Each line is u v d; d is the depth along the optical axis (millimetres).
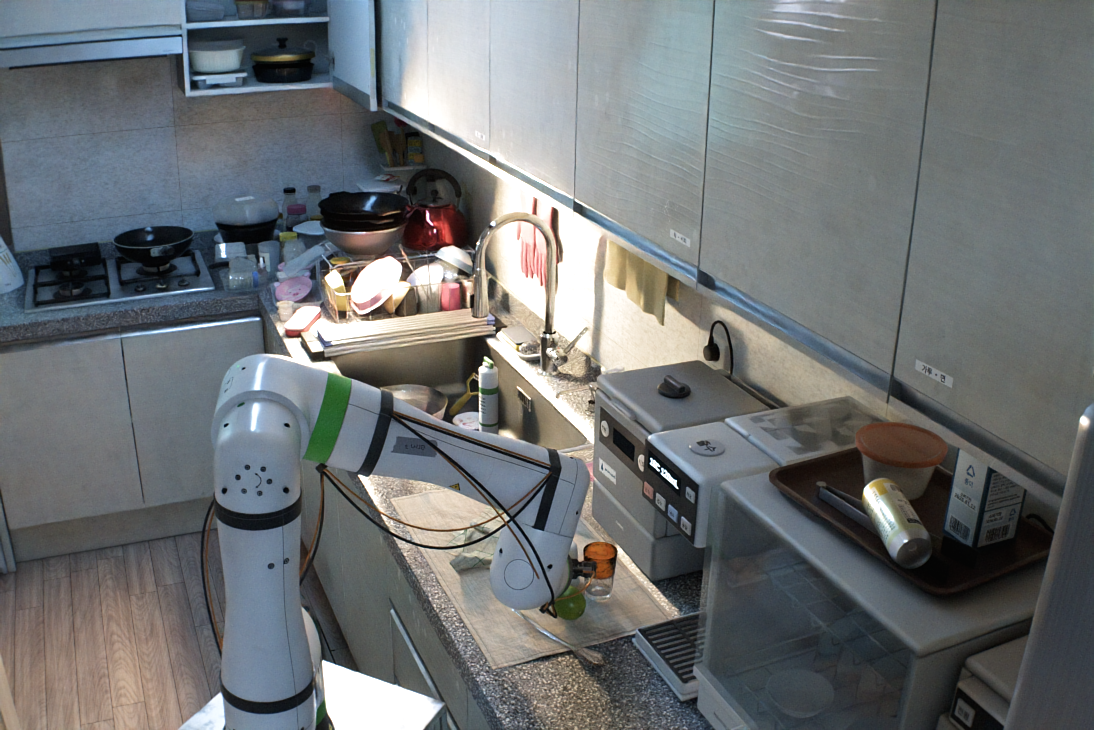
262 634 1340
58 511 3402
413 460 1492
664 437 1636
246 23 3395
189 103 3669
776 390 2050
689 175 1630
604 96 1851
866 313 1295
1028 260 1045
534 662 1751
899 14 1160
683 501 1564
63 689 2882
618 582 1970
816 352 1397
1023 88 1015
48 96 3461
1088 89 942
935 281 1175
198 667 3015
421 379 3195
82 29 3160
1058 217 1001
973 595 1236
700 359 2298
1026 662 503
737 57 1466
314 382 1446
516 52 2181
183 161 3731
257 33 3659
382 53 3101
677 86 1624
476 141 2467
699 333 2287
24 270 3617
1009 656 1150
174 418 3462
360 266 3310
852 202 1289
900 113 1186
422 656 2106
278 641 1352
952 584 1253
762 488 1473
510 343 3012
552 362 2801
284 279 3372
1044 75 988
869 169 1251
